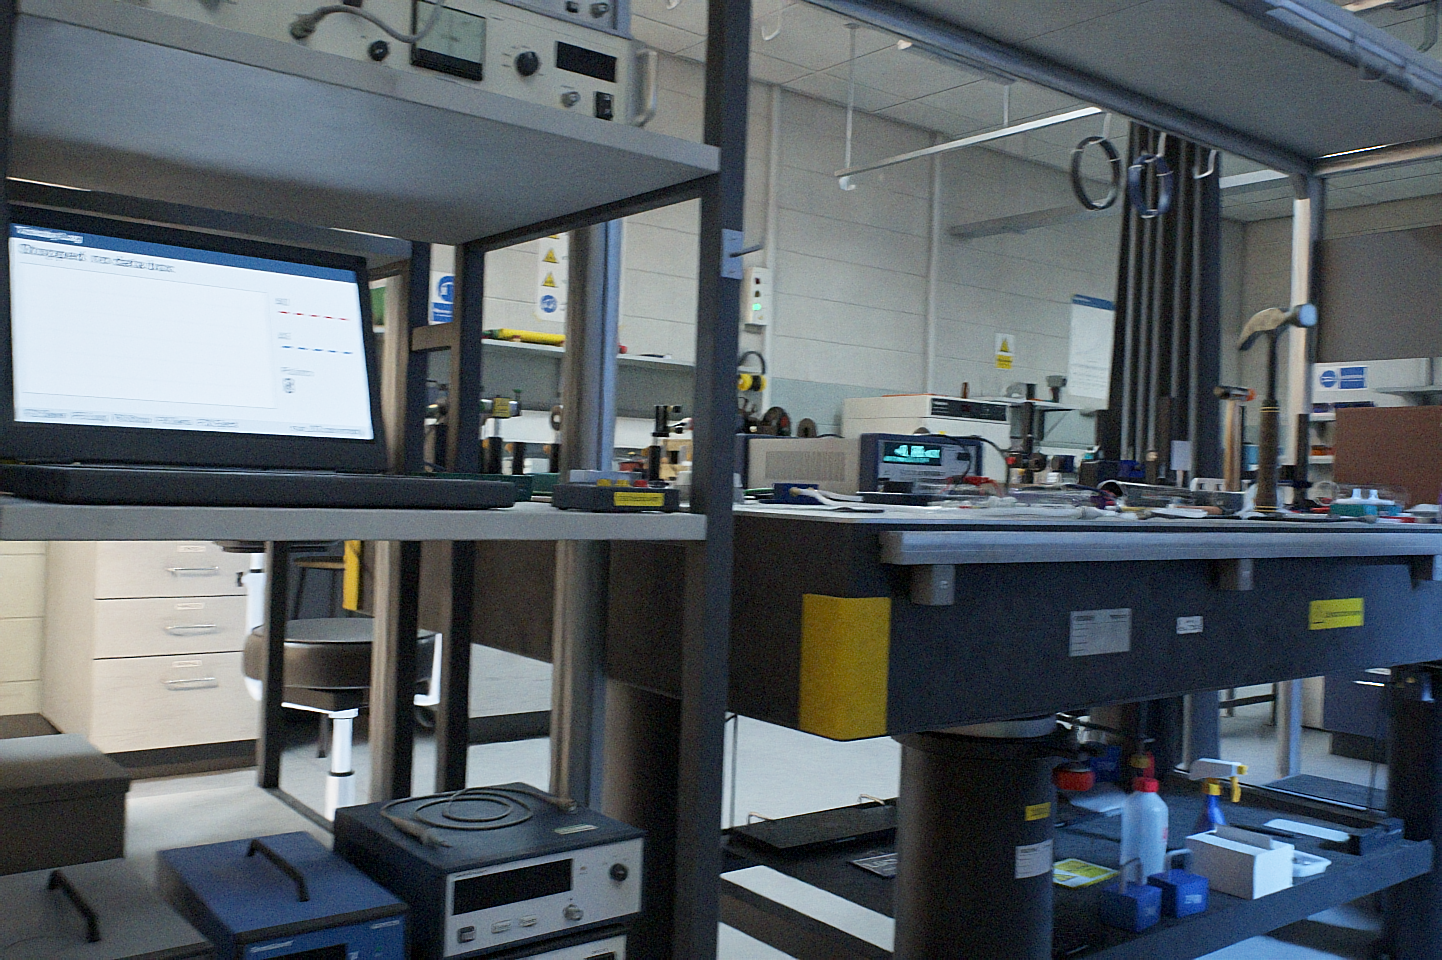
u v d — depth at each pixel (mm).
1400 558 1877
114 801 1535
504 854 1044
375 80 899
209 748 3771
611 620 1482
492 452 1929
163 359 1079
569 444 1391
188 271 1116
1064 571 1374
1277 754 3363
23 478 888
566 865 1076
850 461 1876
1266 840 2129
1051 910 1612
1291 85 2752
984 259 6869
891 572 1208
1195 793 2809
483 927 1027
